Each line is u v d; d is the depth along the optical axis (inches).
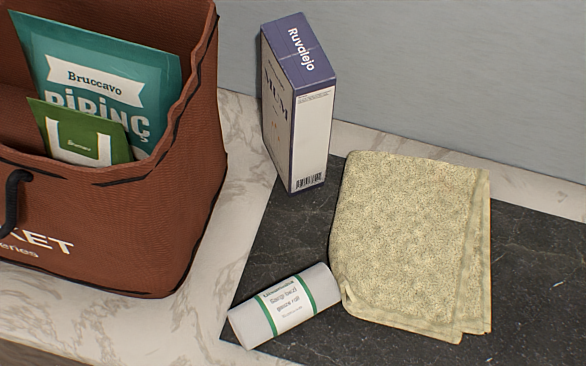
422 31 30.54
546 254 33.87
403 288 32.39
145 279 31.21
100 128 26.58
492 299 32.94
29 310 32.46
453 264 32.90
